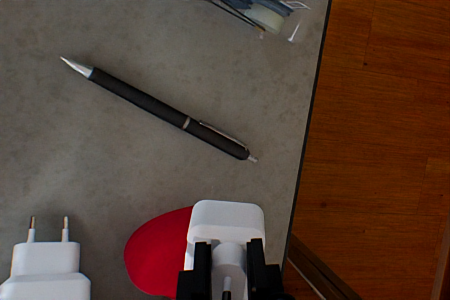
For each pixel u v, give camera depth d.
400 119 1.468
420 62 1.460
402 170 1.500
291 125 0.382
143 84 0.337
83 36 0.319
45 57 0.313
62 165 0.327
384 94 1.434
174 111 0.339
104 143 0.334
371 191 1.473
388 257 1.535
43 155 0.322
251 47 0.360
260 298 0.214
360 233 1.483
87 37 0.320
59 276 0.302
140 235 0.340
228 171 0.369
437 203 1.569
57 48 0.315
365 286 1.521
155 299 0.366
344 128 1.405
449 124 1.535
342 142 1.410
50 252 0.311
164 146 0.349
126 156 0.341
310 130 1.367
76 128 0.327
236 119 0.365
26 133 0.317
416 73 1.461
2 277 0.326
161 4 0.333
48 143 0.322
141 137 0.342
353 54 1.376
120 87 0.323
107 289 0.352
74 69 0.320
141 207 0.351
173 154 0.352
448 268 1.589
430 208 1.562
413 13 1.423
